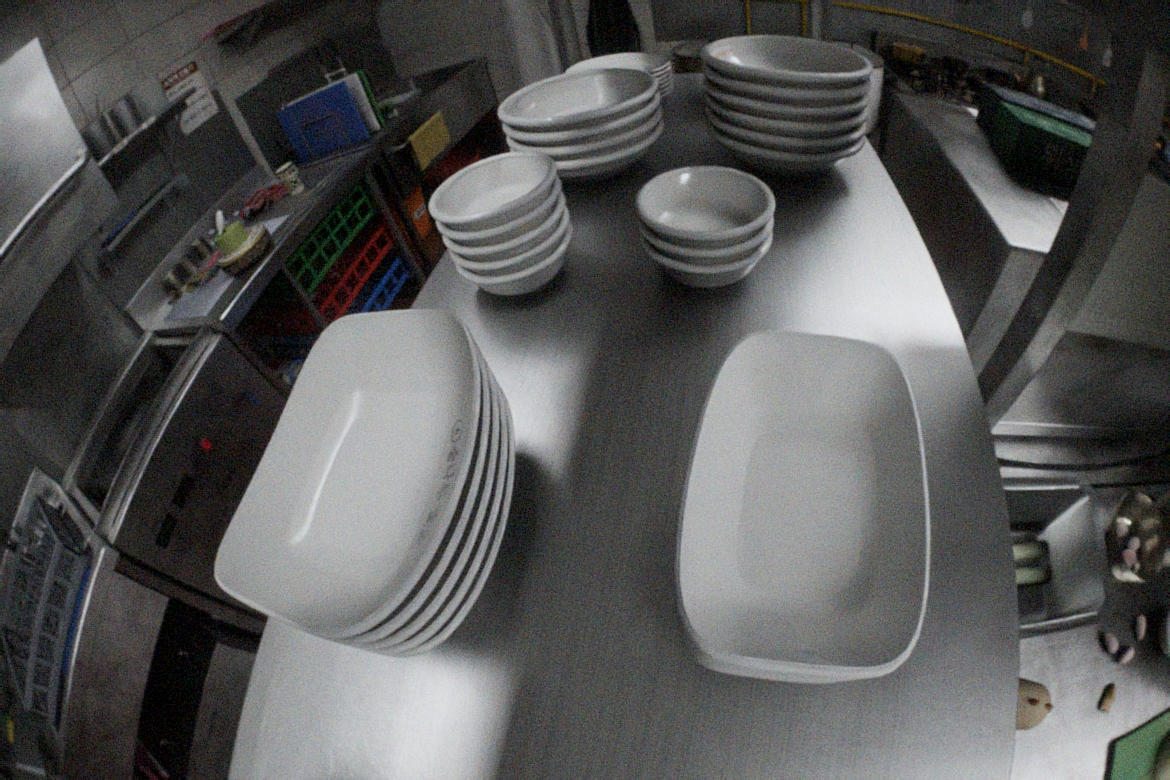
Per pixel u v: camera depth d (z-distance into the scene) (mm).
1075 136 262
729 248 283
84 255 834
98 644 508
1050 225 268
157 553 762
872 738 149
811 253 340
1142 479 340
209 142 1261
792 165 370
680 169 328
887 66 1637
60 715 351
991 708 136
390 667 208
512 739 180
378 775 170
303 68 1620
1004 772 111
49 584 442
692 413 273
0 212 281
